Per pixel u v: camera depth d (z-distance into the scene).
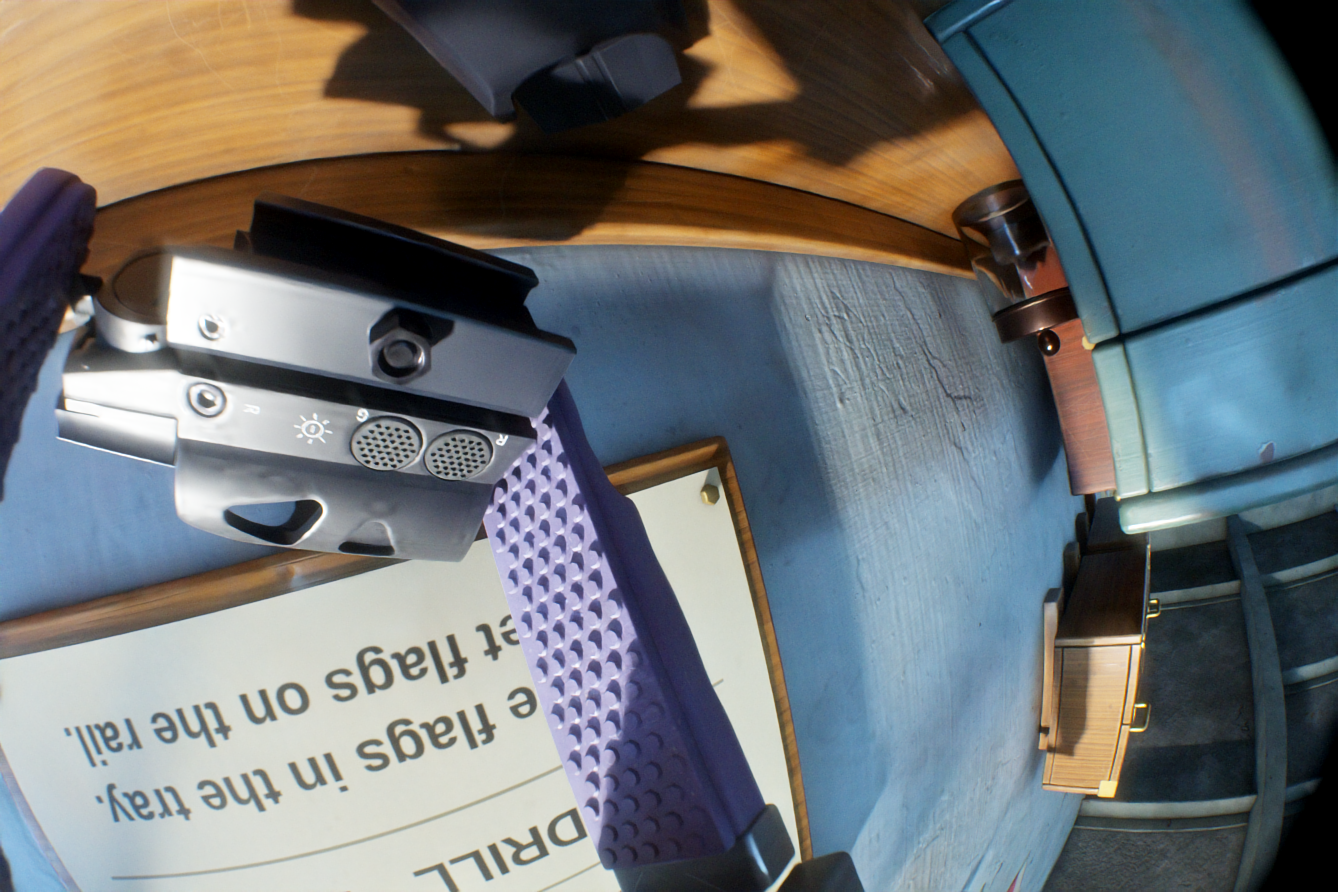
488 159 0.143
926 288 0.305
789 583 0.186
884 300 0.265
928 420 0.265
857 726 0.195
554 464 0.087
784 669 0.178
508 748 0.118
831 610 0.195
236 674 0.092
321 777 0.095
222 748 0.085
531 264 0.159
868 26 0.103
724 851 0.053
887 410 0.241
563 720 0.074
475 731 0.115
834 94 0.143
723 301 0.196
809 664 0.185
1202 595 0.903
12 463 0.073
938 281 0.322
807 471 0.201
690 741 0.062
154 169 0.085
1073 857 0.523
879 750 0.201
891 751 0.206
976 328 0.350
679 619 0.079
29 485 0.076
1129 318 0.076
